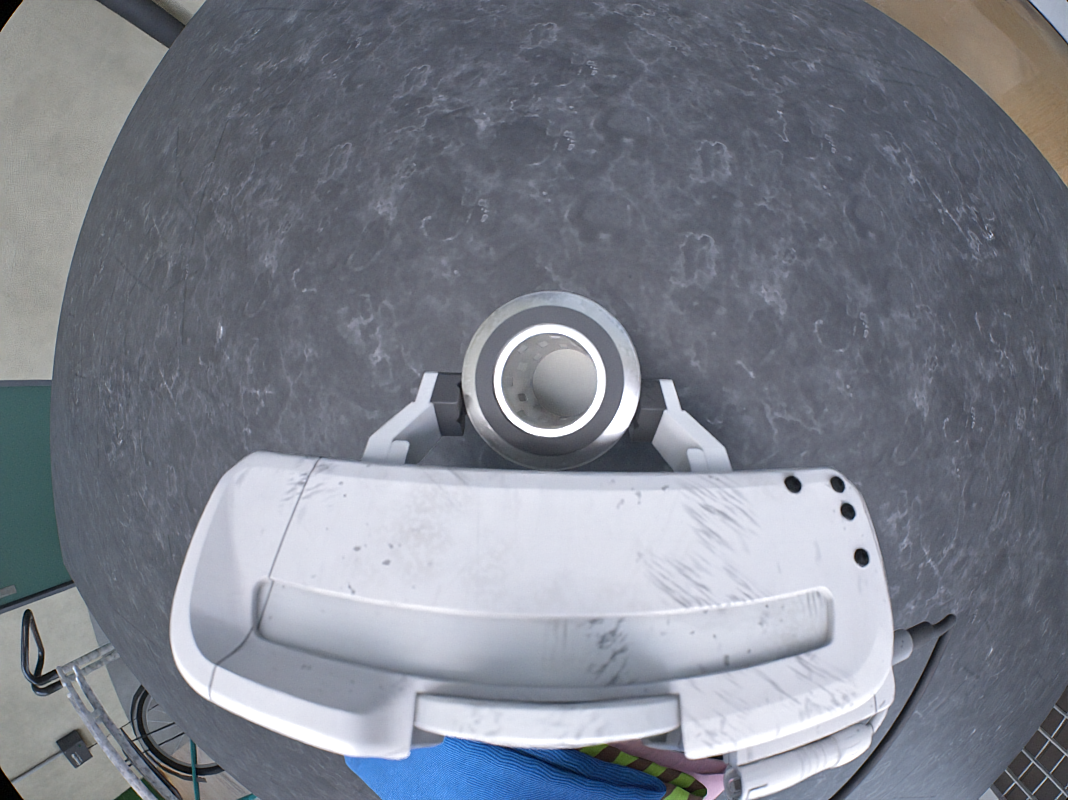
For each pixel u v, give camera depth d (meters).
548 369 0.200
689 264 0.191
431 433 0.133
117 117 0.518
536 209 0.200
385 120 0.212
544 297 0.128
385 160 0.212
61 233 0.513
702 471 0.110
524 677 0.067
